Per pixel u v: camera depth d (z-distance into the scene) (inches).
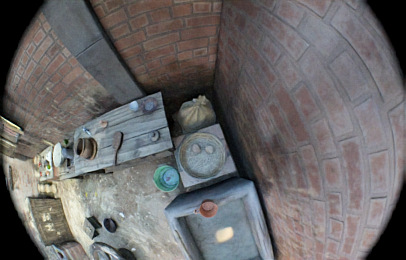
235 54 24.66
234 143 47.01
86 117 36.34
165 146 33.34
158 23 19.84
